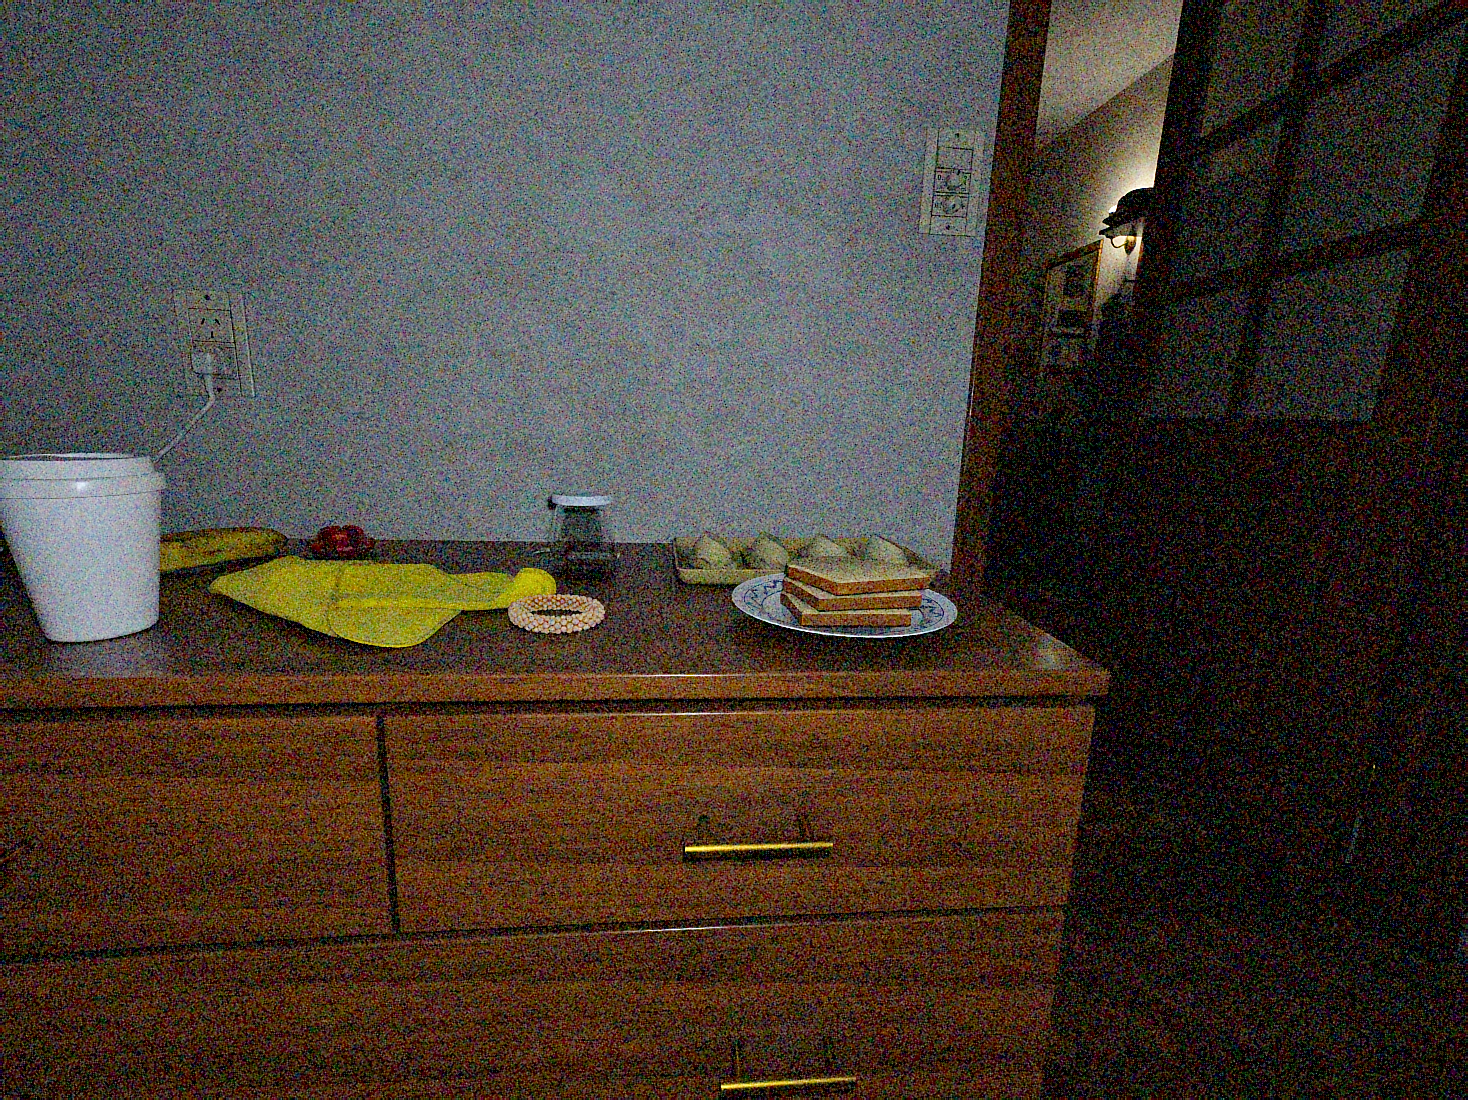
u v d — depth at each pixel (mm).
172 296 767
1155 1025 995
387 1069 468
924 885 477
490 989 462
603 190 784
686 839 452
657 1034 483
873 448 878
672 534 877
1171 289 1696
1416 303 1113
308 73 734
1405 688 1162
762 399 851
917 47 783
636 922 471
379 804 427
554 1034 475
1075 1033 976
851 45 776
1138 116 3330
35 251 746
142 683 406
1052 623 2919
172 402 790
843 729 446
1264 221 1420
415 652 458
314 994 451
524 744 427
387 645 461
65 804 408
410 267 783
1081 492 3733
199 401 792
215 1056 453
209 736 407
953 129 800
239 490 817
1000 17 785
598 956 465
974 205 820
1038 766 465
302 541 797
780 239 813
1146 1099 888
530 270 795
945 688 456
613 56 757
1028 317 4324
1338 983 1085
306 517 831
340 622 509
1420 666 1139
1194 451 1600
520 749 428
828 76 781
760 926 473
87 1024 440
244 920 435
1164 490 1706
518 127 763
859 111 792
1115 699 1883
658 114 773
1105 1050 953
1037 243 4233
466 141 761
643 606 580
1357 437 1205
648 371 831
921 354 858
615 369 827
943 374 866
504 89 754
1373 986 1083
